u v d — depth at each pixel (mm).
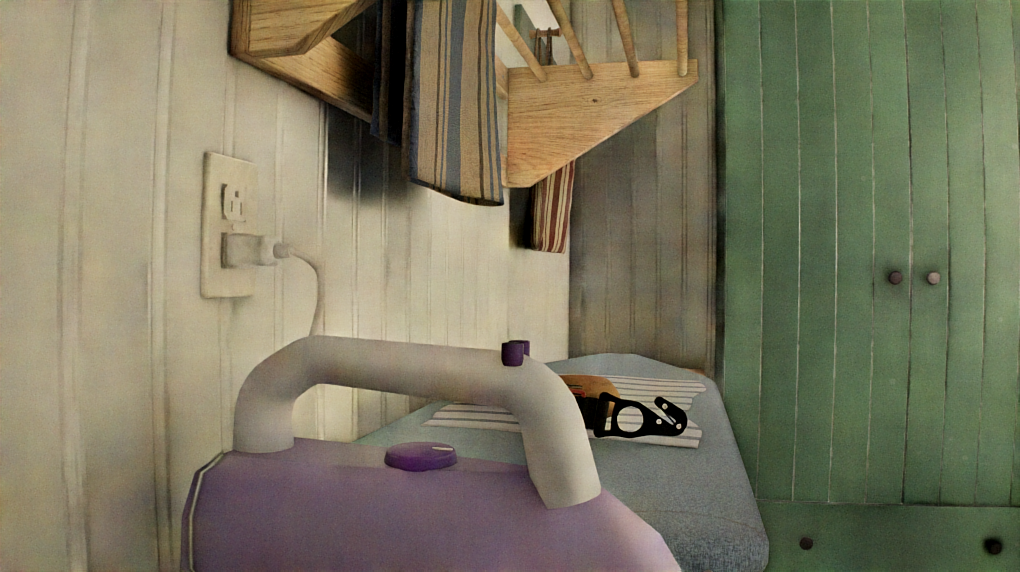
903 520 1666
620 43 2297
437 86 732
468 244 1231
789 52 1736
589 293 2321
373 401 853
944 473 1643
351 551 363
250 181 590
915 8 1659
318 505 372
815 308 1723
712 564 425
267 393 410
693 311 2242
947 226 1645
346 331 782
